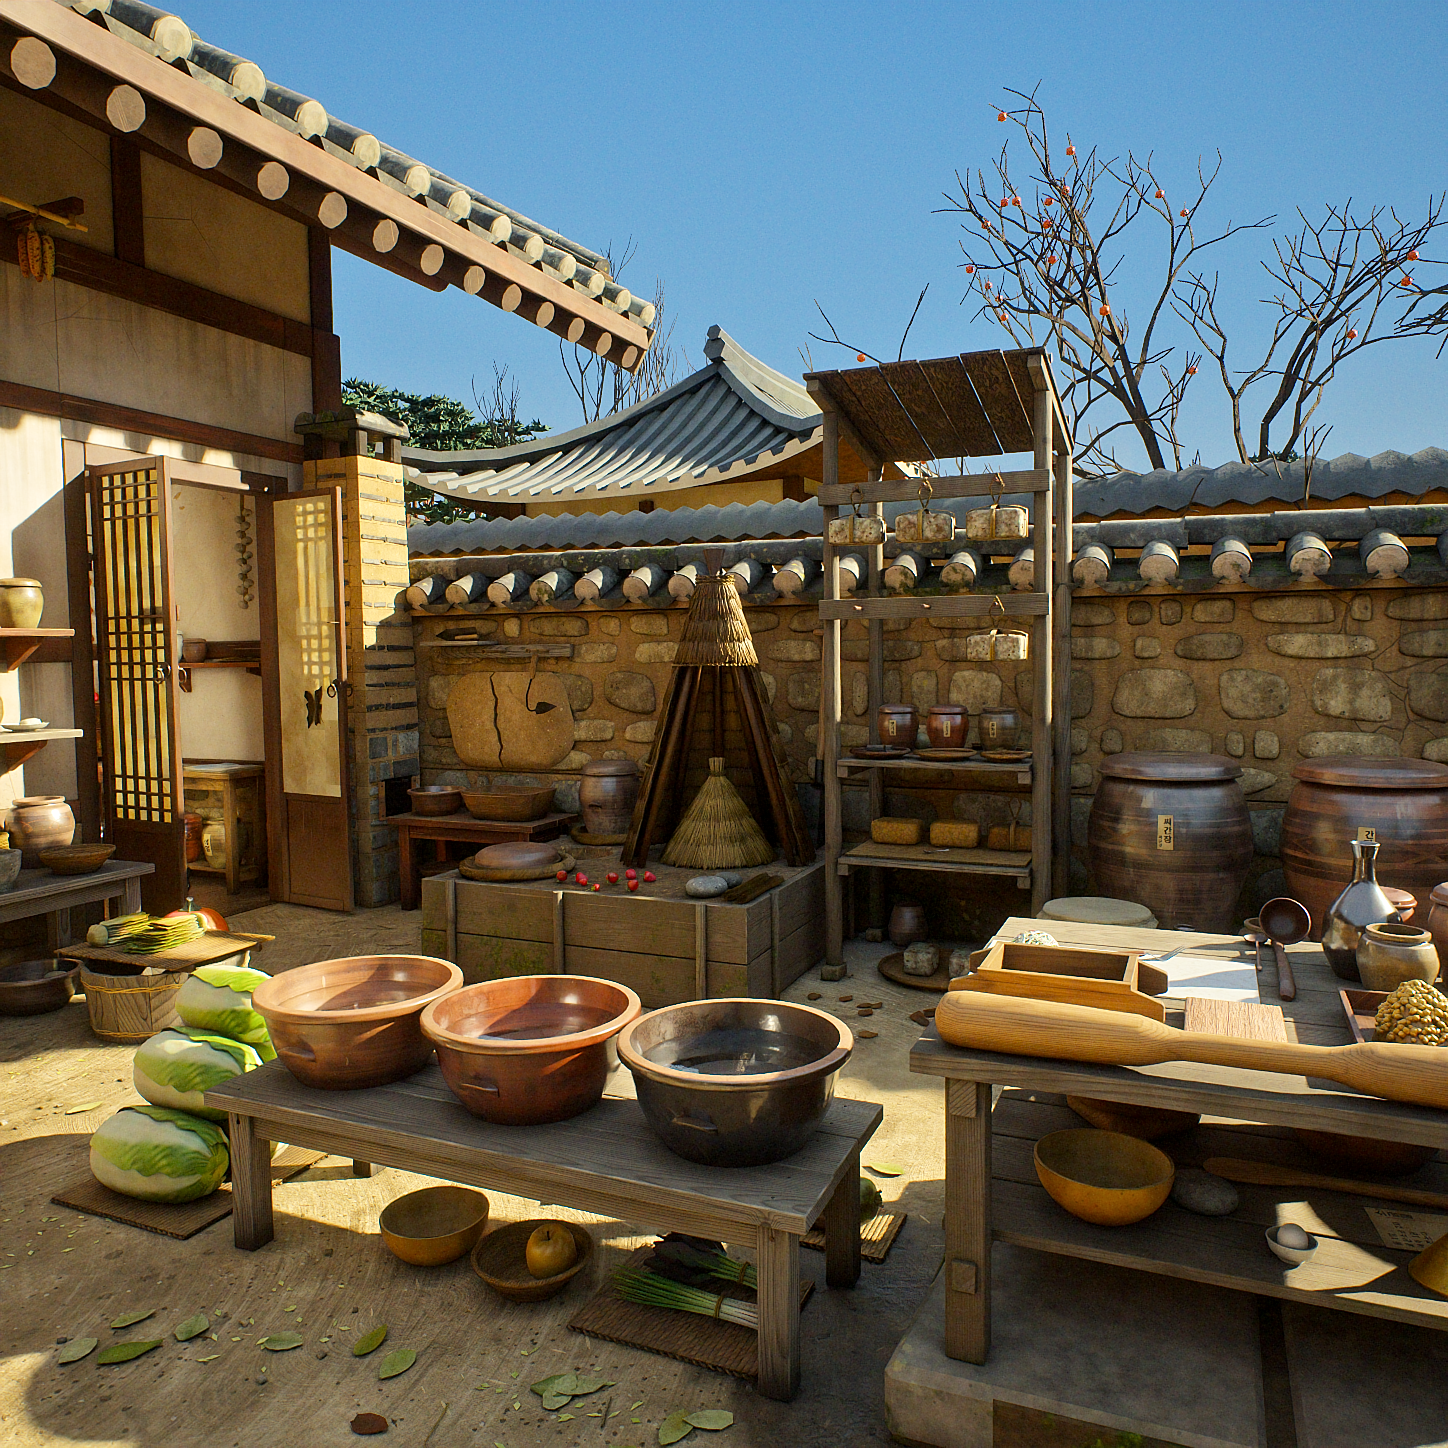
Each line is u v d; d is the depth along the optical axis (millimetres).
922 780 4463
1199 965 2012
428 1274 2105
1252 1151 1926
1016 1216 1717
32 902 3574
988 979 1710
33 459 4103
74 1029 3515
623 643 5002
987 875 4367
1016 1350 1669
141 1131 2366
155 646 4168
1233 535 4006
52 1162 2589
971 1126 1616
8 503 4020
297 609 5062
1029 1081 1550
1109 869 3670
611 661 5030
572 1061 1965
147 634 4221
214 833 5494
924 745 4207
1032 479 3545
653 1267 2051
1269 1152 1921
